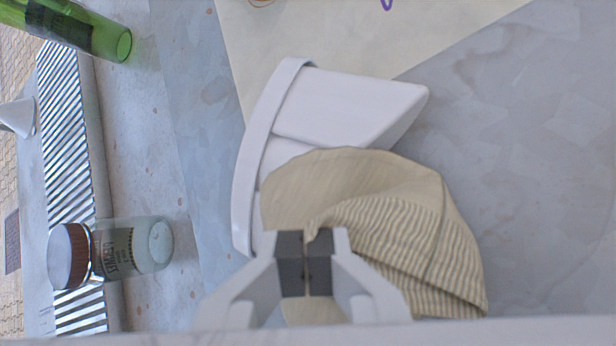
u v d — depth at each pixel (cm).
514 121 13.8
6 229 345.4
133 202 46.9
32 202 72.2
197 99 26.7
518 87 13.8
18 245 318.8
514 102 13.8
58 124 58.6
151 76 46.2
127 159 48.7
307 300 14.2
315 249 9.3
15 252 322.9
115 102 52.1
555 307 12.6
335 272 9.1
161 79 44.6
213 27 26.1
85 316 52.9
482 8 14.8
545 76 13.3
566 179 12.7
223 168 24.3
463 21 15.2
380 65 17.5
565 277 12.5
